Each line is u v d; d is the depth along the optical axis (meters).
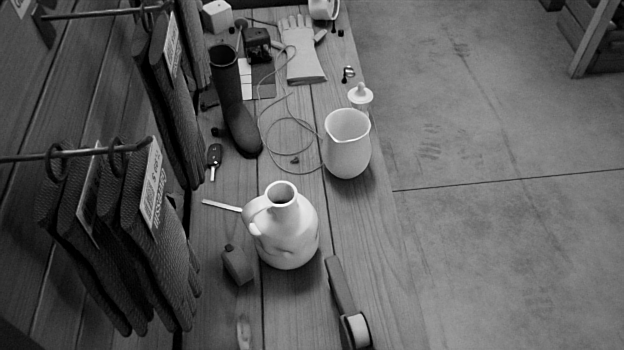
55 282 0.493
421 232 1.812
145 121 0.864
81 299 0.548
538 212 1.858
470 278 1.691
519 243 1.775
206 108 1.309
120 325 0.512
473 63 2.421
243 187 1.156
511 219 1.841
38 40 0.503
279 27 1.530
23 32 0.474
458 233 1.806
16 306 0.421
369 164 1.194
